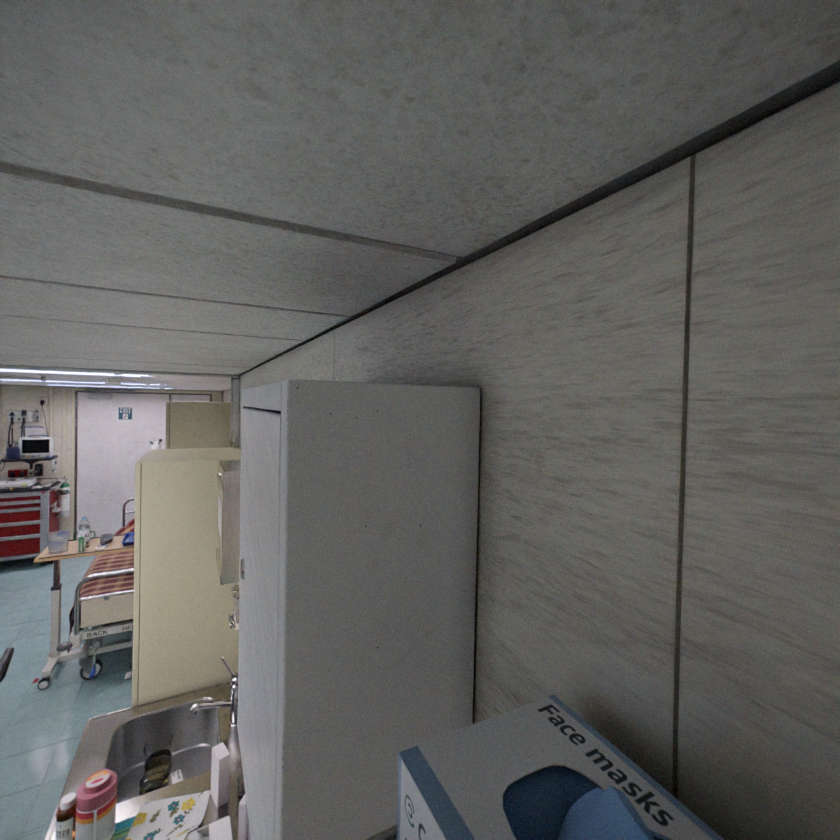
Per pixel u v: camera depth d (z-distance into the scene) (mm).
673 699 221
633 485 241
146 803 1223
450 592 358
